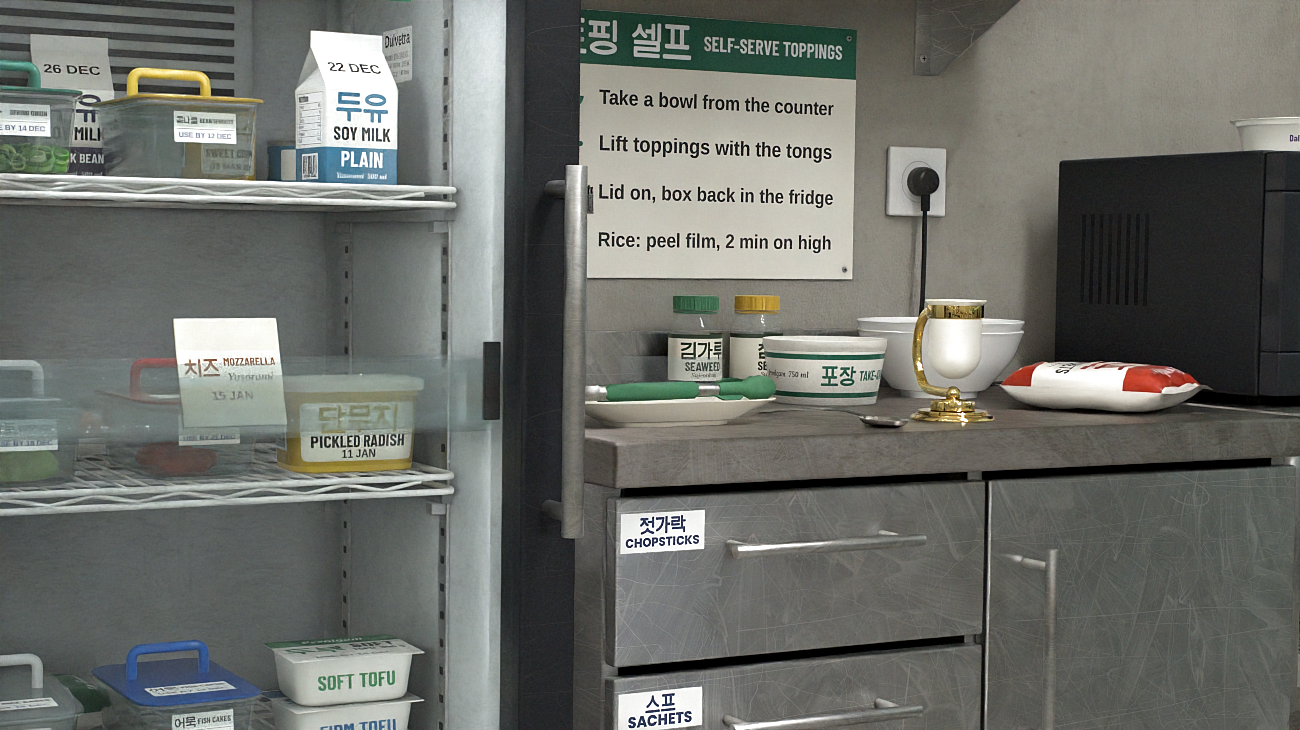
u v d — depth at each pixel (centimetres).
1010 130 275.2
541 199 177.0
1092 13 280.6
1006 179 275.4
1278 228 235.2
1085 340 264.8
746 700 193.5
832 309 263.5
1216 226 243.9
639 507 187.0
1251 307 239.1
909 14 266.6
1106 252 261.0
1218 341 243.9
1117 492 213.4
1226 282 242.6
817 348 229.4
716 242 254.5
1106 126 282.9
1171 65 287.7
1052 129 278.5
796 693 196.1
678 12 250.6
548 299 177.9
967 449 202.7
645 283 250.6
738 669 193.0
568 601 180.4
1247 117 294.8
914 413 214.5
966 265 273.1
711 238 254.1
